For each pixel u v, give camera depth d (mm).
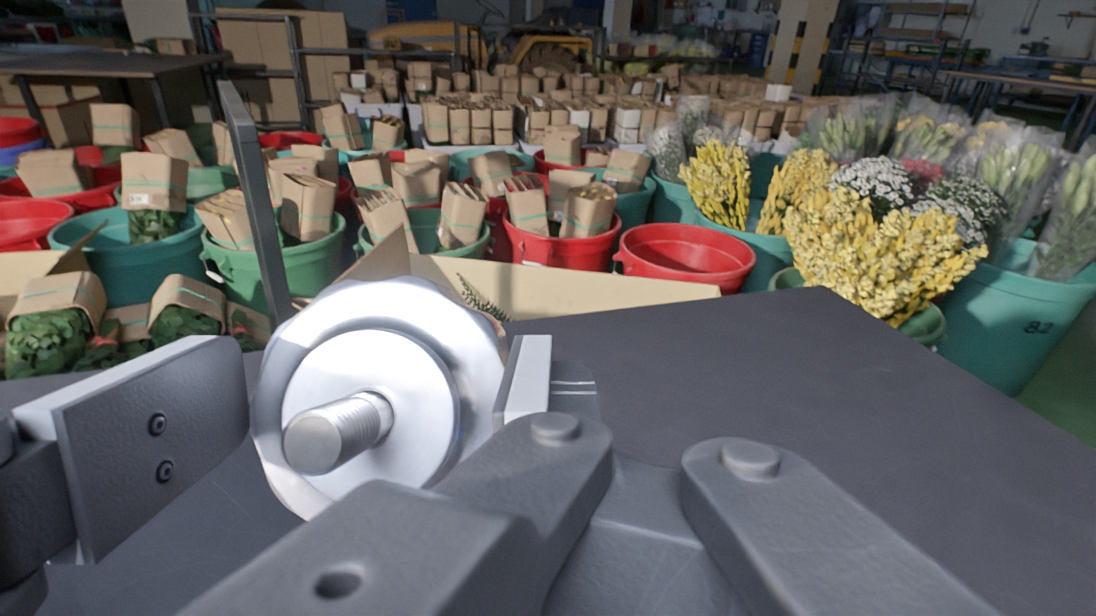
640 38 20166
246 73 4633
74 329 1171
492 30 17738
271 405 104
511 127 3082
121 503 76
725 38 15645
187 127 5333
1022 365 1853
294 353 105
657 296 1577
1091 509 357
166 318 1245
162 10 5030
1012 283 1737
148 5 4983
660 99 4756
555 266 1902
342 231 1835
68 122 3382
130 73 3076
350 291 106
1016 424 430
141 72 3092
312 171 2033
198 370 93
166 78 5275
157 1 4990
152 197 1841
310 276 1770
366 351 97
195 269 1837
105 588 284
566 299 1631
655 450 389
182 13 5084
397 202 1684
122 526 77
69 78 3637
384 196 1783
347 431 76
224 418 100
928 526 340
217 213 1630
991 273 1775
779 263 2010
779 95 3726
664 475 58
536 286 1627
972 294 1847
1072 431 1803
